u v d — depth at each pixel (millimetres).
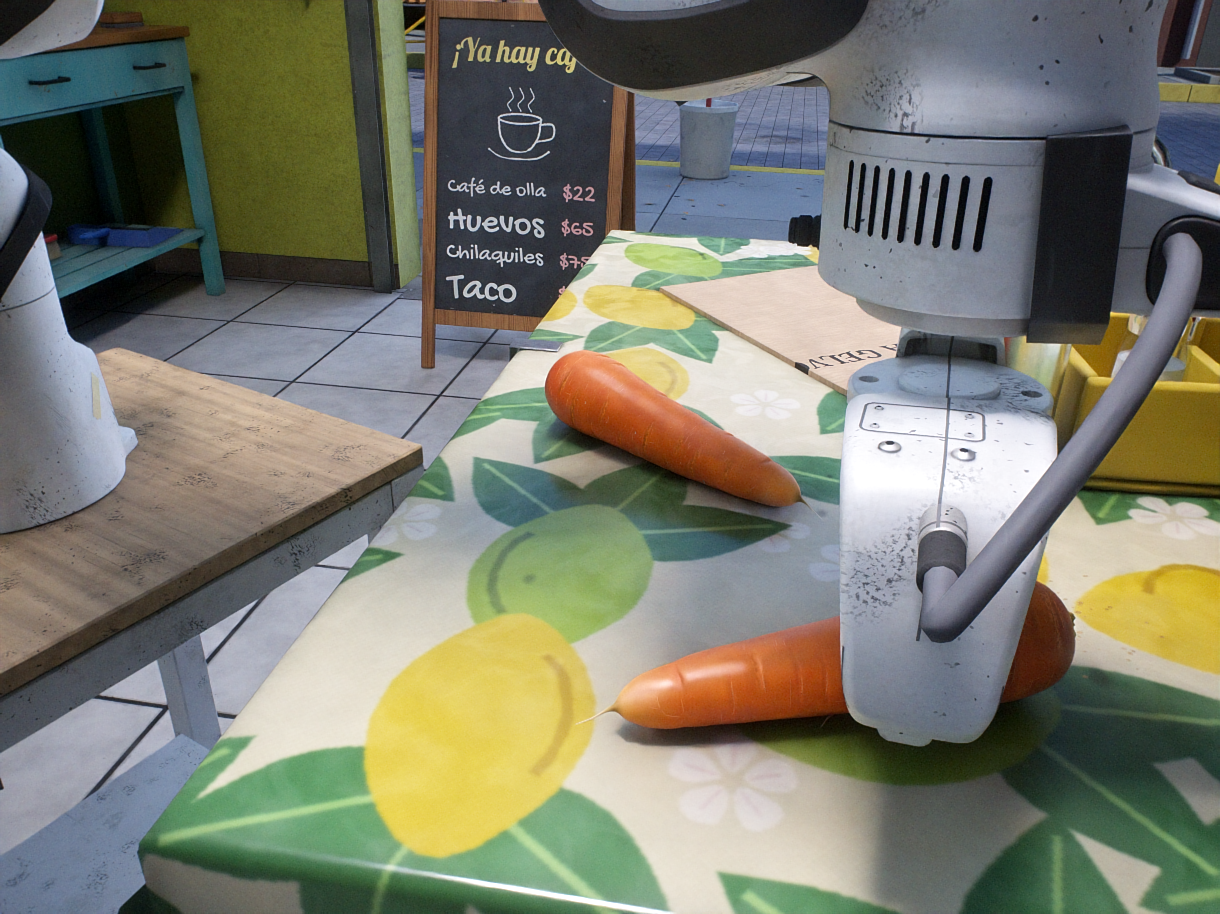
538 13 2397
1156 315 216
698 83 279
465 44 2448
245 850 298
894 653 247
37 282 625
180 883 304
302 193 3212
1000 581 196
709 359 676
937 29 243
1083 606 422
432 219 2558
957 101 244
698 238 974
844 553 246
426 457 2189
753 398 616
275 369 2632
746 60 264
